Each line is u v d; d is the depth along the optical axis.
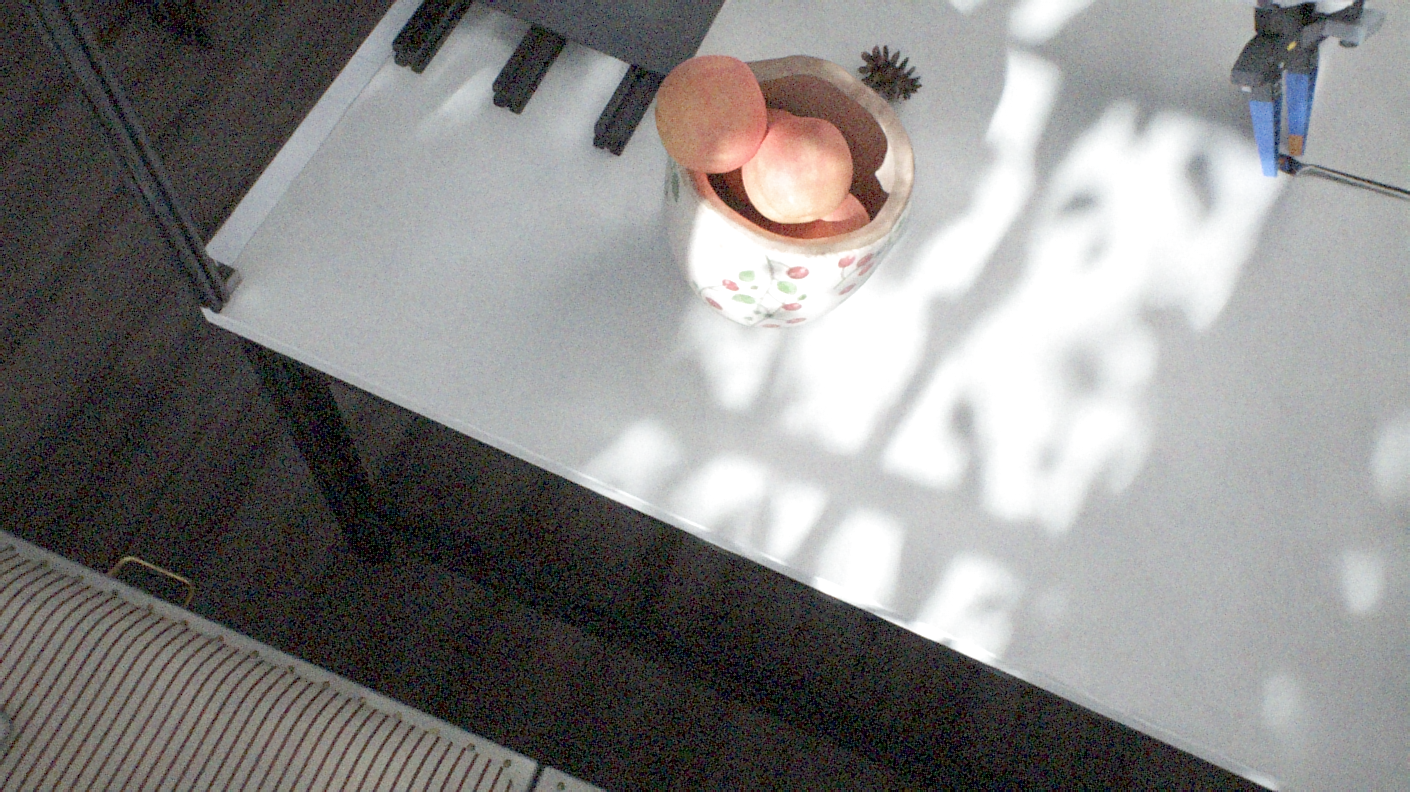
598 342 0.939
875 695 1.593
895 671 1.612
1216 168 1.108
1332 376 1.010
